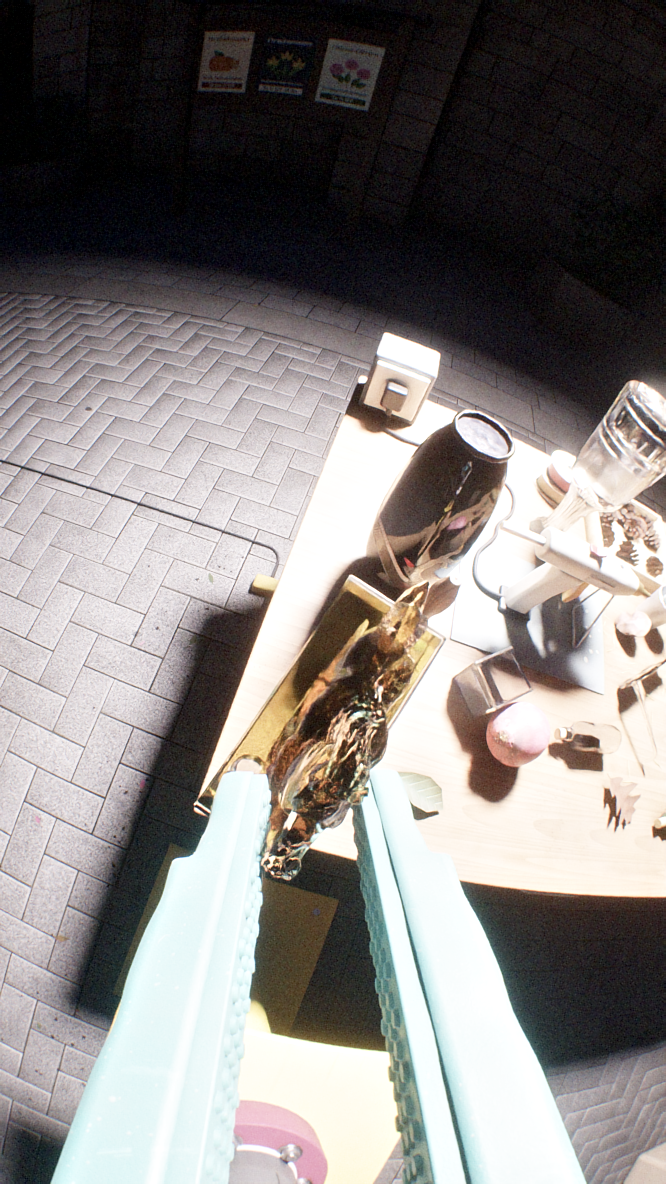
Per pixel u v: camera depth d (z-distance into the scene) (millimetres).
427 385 601
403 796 89
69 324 1918
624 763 487
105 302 2056
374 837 76
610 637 575
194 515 1491
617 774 478
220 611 1352
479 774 452
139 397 1714
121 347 1864
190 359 1884
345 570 537
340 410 1875
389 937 51
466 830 422
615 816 451
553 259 2844
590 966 994
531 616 557
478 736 472
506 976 973
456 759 456
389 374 604
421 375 598
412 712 472
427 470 361
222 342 1986
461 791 441
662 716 532
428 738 462
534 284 2960
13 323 1881
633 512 662
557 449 2112
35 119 2325
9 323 1878
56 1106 575
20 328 1864
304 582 520
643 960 1005
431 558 422
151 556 1391
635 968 990
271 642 480
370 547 476
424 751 455
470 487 345
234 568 1426
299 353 2037
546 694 512
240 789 93
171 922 53
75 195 3196
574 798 455
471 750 463
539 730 408
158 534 1433
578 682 525
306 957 940
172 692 1216
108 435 1592
